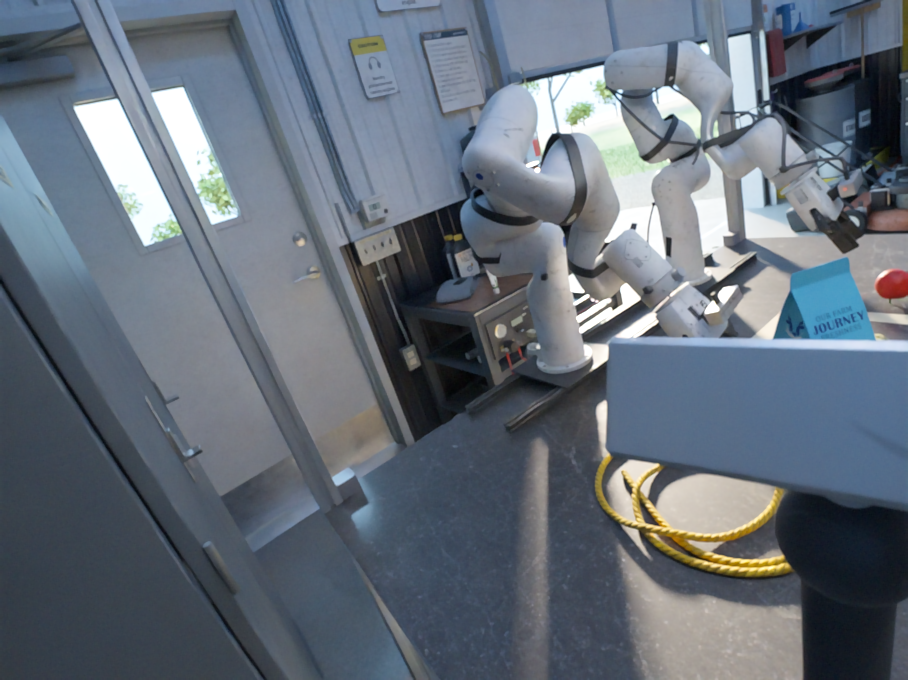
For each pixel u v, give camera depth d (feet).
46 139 5.116
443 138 7.734
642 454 0.338
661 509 2.083
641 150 3.917
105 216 5.515
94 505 1.351
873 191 10.524
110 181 5.490
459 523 2.377
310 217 6.821
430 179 7.752
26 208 1.823
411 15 7.210
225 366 6.497
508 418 3.148
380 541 2.422
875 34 15.099
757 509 1.933
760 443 0.289
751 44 13.331
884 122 15.889
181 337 6.138
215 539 2.053
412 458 3.043
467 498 2.533
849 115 14.046
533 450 2.750
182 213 2.168
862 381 0.257
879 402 0.252
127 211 5.628
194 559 1.571
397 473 2.938
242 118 6.255
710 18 4.322
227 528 2.967
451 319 6.441
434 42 7.409
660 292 2.602
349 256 7.033
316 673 3.385
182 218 2.171
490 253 3.153
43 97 5.056
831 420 0.266
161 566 1.473
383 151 7.209
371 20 6.851
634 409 0.343
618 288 2.937
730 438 0.300
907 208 10.095
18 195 1.790
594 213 2.501
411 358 7.687
